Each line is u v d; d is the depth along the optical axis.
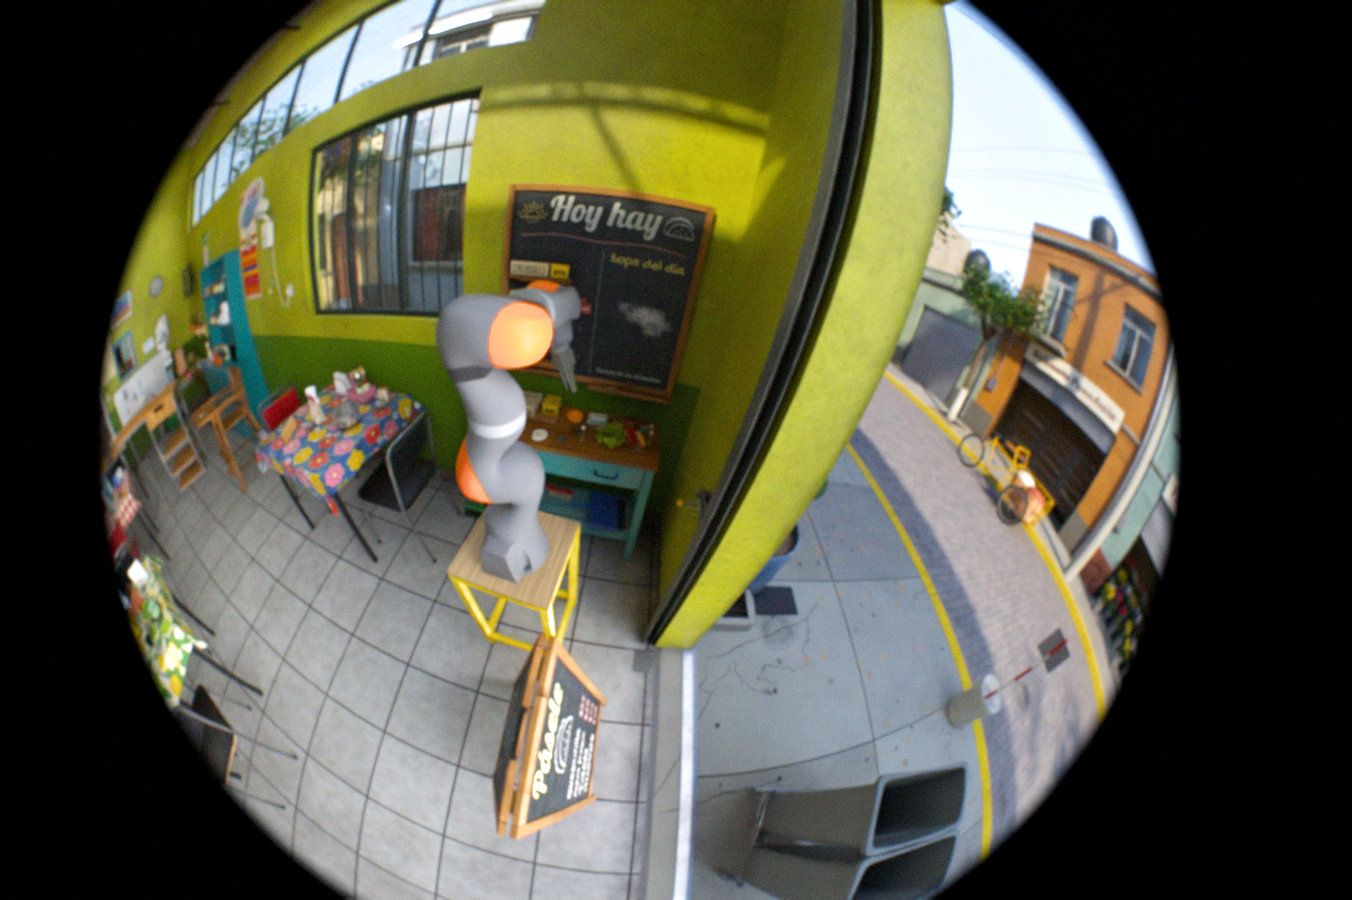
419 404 1.779
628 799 0.803
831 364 0.578
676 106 0.859
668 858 0.546
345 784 0.399
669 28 0.601
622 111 0.885
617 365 1.546
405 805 0.481
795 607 1.749
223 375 1.199
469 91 0.791
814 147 0.527
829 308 0.516
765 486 0.776
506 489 0.759
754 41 0.597
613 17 0.565
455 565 0.912
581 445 1.469
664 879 0.442
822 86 0.416
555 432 1.514
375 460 2.077
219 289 0.943
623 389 1.647
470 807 0.607
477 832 0.509
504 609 1.482
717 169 1.016
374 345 1.543
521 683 0.800
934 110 0.212
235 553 0.922
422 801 0.539
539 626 1.453
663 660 1.416
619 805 0.773
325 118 0.599
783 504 0.810
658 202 1.097
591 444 1.488
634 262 1.260
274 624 0.811
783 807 0.597
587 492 2.025
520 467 0.772
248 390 1.521
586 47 0.676
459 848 0.402
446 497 1.993
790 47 0.518
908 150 0.296
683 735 1.089
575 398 1.695
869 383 0.591
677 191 1.089
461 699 1.031
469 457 0.684
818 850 0.353
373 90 0.606
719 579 1.039
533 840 0.553
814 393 0.620
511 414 0.630
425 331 1.496
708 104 0.840
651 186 1.084
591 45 0.670
